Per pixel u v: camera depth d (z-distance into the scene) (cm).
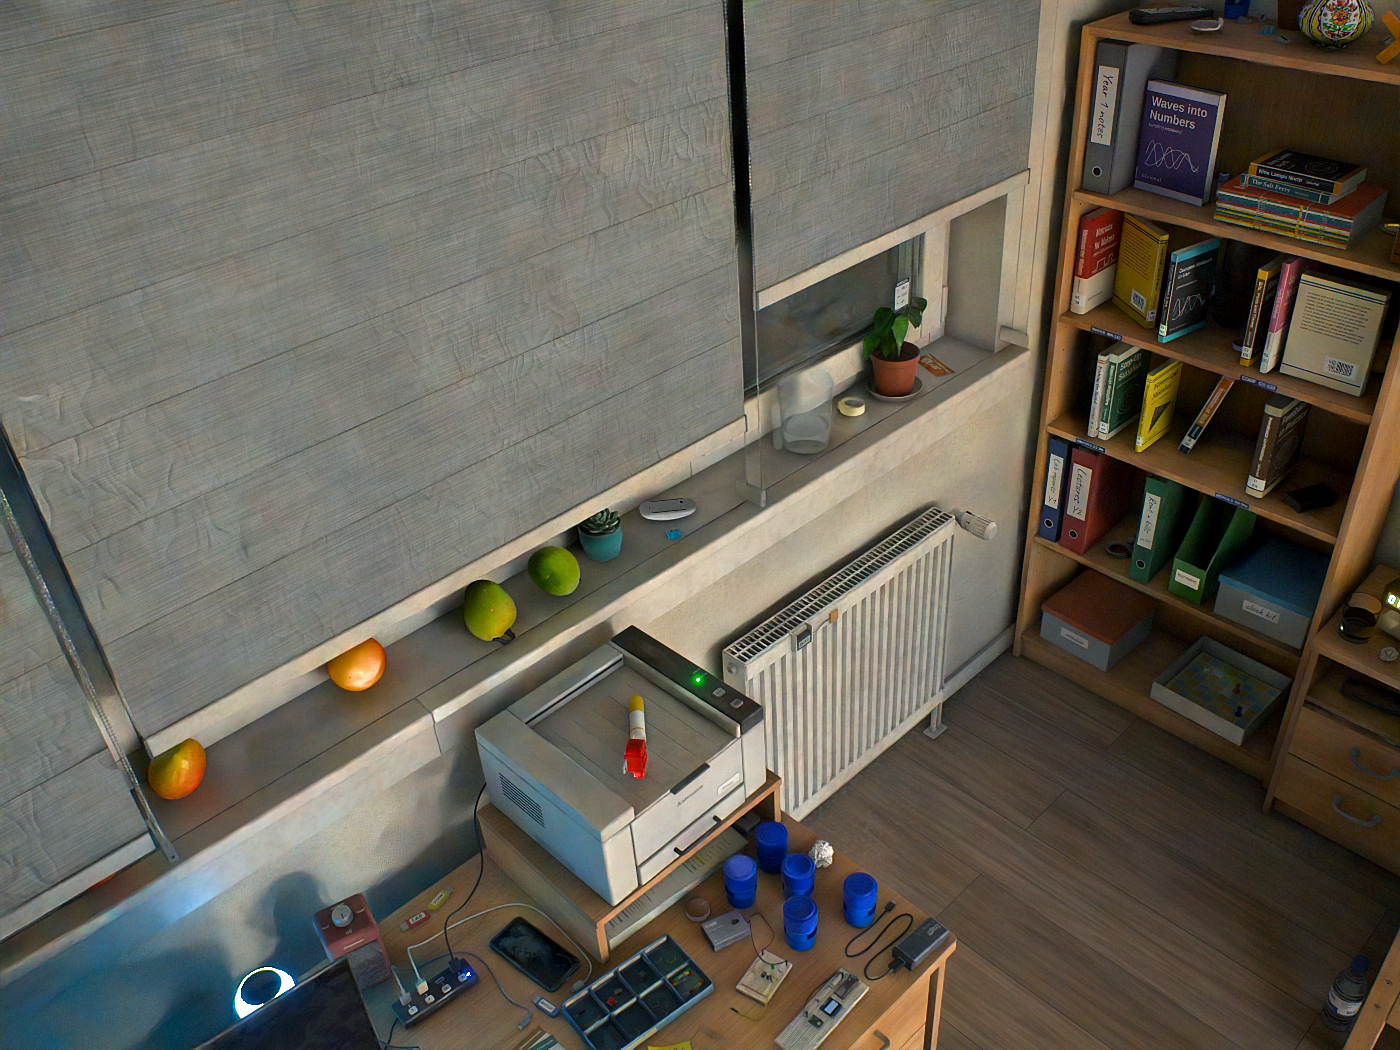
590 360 192.7
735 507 240.4
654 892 199.3
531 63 164.1
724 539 232.7
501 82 161.9
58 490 140.6
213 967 190.7
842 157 216.5
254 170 142.8
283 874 193.7
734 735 193.8
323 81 144.6
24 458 136.4
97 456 142.4
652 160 185.9
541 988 188.4
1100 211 282.8
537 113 167.9
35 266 129.6
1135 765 316.9
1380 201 245.2
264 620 168.0
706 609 246.9
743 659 248.8
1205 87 269.4
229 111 138.1
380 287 161.1
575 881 191.4
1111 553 319.8
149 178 134.6
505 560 195.6
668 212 192.3
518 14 159.8
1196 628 337.8
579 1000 185.7
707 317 207.9
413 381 170.5
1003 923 278.9
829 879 202.8
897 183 230.5
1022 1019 258.1
